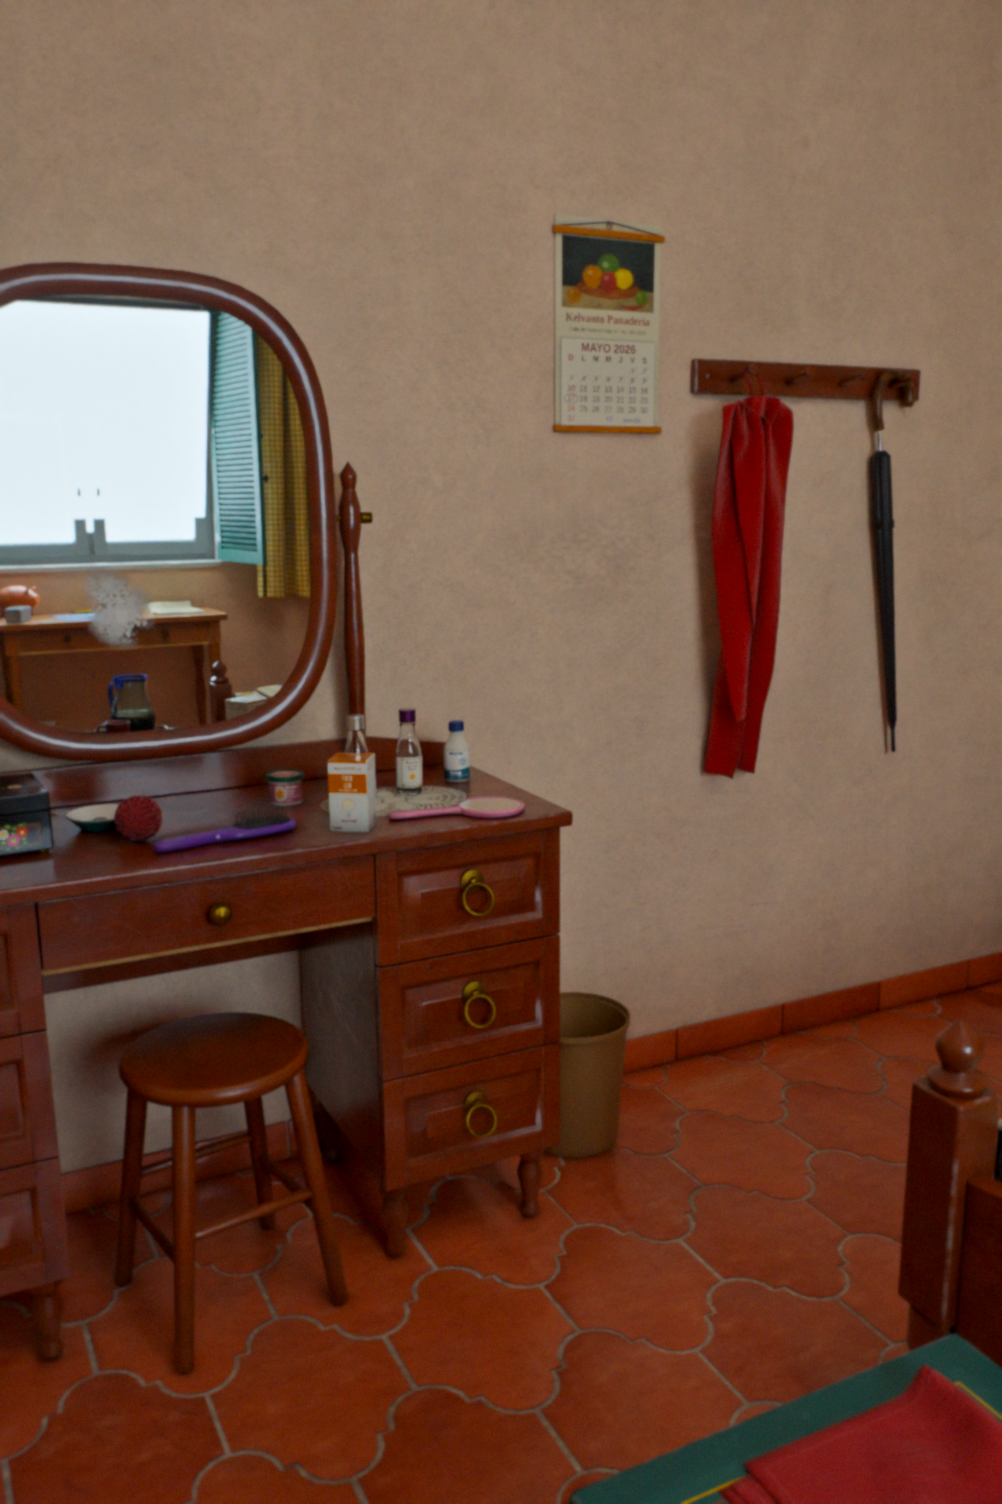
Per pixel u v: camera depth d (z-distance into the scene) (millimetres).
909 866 3109
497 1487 1648
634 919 2752
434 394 2306
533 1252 2157
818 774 2913
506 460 2397
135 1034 2284
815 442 2723
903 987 3168
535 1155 2220
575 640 2545
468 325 2310
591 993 2589
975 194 2791
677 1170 2414
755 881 2889
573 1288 2059
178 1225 1842
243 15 2032
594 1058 2402
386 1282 2078
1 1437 1742
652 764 2692
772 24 2475
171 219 2042
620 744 2644
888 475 2765
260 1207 1928
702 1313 1994
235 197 2081
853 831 2999
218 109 2042
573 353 2410
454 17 2188
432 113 2203
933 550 2940
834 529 2794
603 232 2383
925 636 2982
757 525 2522
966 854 3194
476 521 2394
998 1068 2830
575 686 2566
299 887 1882
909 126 2673
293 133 2103
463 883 2007
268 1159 2149
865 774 2981
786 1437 1094
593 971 2728
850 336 2710
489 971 2075
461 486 2366
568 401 2425
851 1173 2400
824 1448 1073
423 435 2311
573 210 2360
